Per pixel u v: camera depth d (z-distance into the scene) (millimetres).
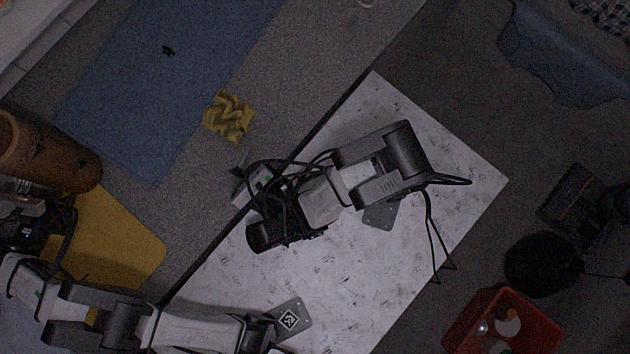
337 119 1098
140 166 1109
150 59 1151
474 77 2093
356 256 1049
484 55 2092
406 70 2099
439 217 1061
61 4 755
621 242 1798
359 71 1147
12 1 739
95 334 687
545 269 1658
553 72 1677
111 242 1084
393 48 1485
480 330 1818
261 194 920
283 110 1133
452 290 1949
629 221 1731
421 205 1065
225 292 1039
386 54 1460
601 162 2028
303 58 1153
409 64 2104
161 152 1115
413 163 666
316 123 1127
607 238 1918
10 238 823
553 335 1673
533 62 1714
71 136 1122
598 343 1469
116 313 703
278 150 1117
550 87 1836
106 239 1085
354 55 1153
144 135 1121
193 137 1124
